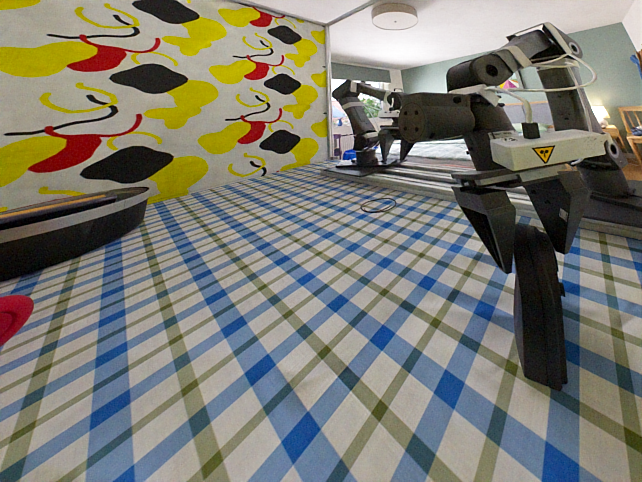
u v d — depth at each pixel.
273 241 0.341
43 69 0.504
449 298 0.215
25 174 0.452
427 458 0.118
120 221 0.382
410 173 0.580
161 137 0.608
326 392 0.150
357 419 0.135
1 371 0.180
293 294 0.235
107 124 0.547
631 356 0.156
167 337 0.198
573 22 2.631
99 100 0.549
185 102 0.667
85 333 0.208
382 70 4.303
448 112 0.206
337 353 0.173
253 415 0.141
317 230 0.364
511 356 0.162
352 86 0.758
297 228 0.376
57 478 0.121
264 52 0.888
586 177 0.360
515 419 0.130
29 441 0.137
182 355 0.181
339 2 1.735
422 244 0.304
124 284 0.271
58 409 0.152
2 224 0.306
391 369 0.160
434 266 0.260
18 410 0.153
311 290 0.239
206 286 0.257
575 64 0.407
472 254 0.276
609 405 0.133
